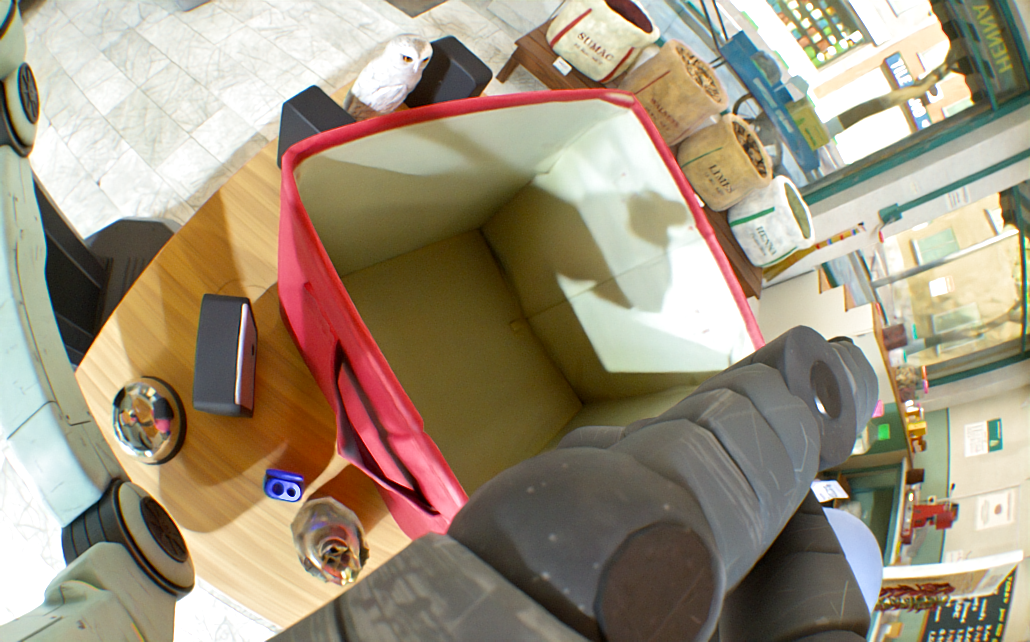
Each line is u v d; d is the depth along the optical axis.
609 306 0.418
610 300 0.413
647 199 0.333
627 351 0.428
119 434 0.243
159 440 0.267
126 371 0.291
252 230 0.393
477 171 0.317
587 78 1.676
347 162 0.195
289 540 0.341
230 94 1.124
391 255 0.423
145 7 0.923
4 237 0.121
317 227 0.246
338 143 0.173
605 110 0.306
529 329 0.527
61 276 0.439
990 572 0.448
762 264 1.955
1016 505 0.989
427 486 0.187
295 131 0.347
